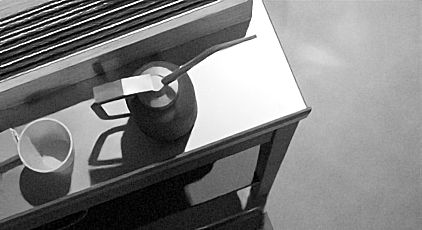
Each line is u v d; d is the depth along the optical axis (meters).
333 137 1.557
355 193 1.528
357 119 1.564
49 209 0.783
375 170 1.538
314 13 1.623
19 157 0.788
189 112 0.727
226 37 0.817
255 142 0.905
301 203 1.527
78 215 1.263
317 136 1.559
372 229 1.510
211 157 0.895
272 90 0.801
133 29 0.799
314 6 1.626
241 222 1.091
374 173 1.536
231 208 1.530
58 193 0.784
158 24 0.798
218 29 0.814
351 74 1.587
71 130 0.799
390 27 1.609
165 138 0.774
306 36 1.611
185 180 1.326
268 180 1.308
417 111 1.563
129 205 1.319
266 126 0.775
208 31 0.808
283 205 1.528
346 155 1.547
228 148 0.877
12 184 0.788
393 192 1.526
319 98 1.578
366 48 1.600
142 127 0.749
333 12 1.622
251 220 1.091
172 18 0.799
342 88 1.581
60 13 0.806
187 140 0.792
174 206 1.316
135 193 1.324
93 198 0.872
